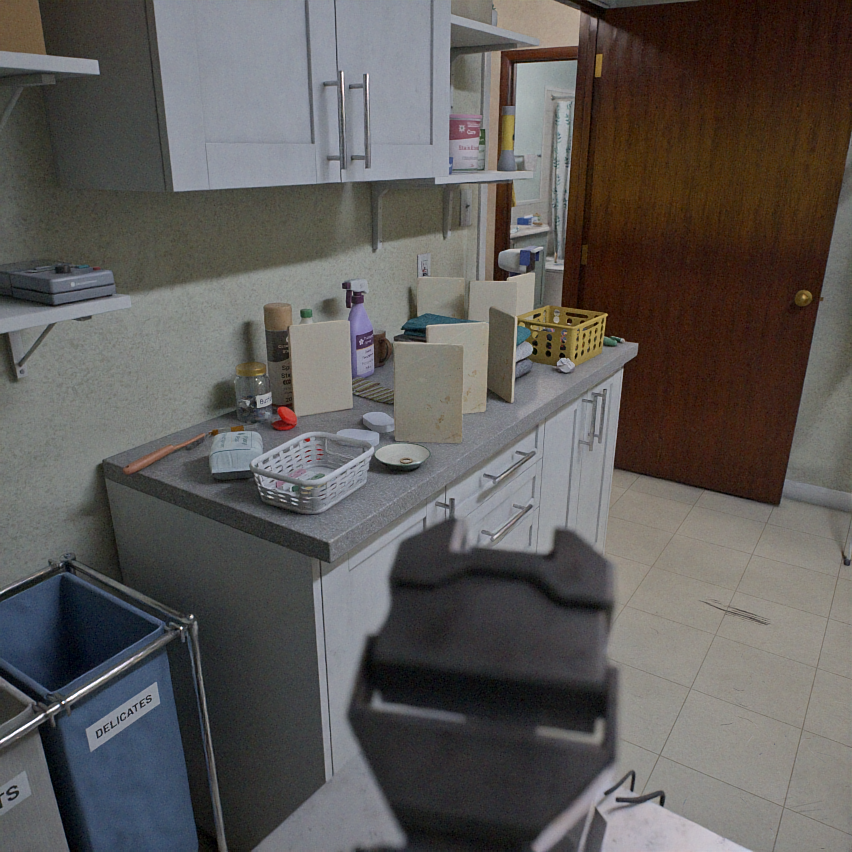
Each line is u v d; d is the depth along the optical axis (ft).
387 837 2.232
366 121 4.533
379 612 4.588
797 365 9.896
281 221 5.677
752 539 9.746
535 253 7.786
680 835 2.238
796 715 6.695
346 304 6.098
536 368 6.682
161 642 3.775
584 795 0.822
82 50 3.681
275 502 4.084
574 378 6.397
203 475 4.479
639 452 11.553
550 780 0.825
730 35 9.148
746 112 9.314
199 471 4.534
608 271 10.945
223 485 4.348
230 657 4.570
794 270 9.565
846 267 9.633
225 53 3.745
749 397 10.372
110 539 4.938
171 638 3.824
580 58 10.371
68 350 4.411
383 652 0.935
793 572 8.982
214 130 3.788
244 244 5.410
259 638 4.330
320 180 4.489
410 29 4.959
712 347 10.446
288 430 5.197
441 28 5.207
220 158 3.825
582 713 0.913
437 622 0.972
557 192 24.268
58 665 4.510
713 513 10.443
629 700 6.888
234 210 5.266
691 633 7.847
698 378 10.690
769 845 5.426
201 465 4.620
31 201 4.043
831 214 9.141
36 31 3.098
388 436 5.097
